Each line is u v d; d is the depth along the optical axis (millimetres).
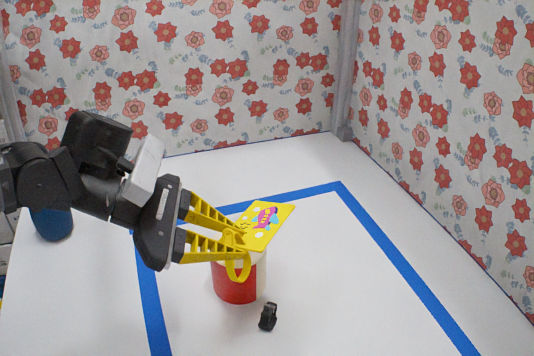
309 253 742
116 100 892
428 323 583
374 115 1010
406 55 825
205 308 617
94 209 366
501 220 627
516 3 487
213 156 1051
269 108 1076
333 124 1174
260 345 557
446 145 758
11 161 289
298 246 759
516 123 559
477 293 632
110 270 673
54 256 686
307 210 859
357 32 995
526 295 564
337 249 752
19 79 750
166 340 553
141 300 619
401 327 581
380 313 611
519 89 536
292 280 680
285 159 1047
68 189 335
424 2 716
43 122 837
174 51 884
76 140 333
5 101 735
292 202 883
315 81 1082
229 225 456
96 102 873
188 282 666
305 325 593
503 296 616
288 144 1120
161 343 546
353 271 700
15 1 645
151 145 388
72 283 632
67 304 587
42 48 739
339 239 778
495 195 637
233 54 947
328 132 1196
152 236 367
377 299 638
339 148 1110
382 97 957
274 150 1088
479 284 651
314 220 830
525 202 562
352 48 1019
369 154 1071
